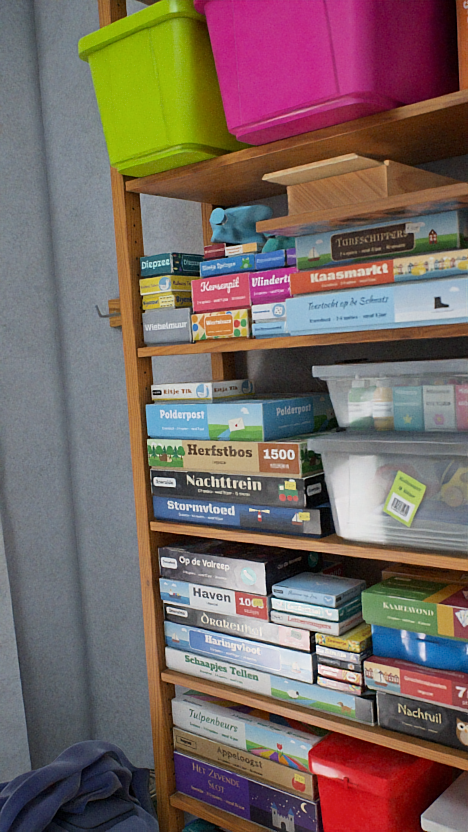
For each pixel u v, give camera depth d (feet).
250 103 4.079
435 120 3.933
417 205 3.496
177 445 5.078
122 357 6.827
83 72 6.769
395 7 3.797
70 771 5.212
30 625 7.093
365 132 4.073
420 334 3.928
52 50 6.988
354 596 4.692
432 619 4.114
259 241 4.927
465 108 3.761
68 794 5.095
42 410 7.179
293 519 4.603
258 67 4.006
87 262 6.985
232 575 4.934
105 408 7.033
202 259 5.244
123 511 7.023
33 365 7.103
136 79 4.523
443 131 4.149
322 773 4.498
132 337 5.208
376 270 3.891
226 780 5.175
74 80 6.850
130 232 5.170
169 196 5.374
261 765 4.976
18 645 6.998
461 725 4.073
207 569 5.060
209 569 5.050
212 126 4.518
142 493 5.301
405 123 3.953
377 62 3.726
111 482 7.084
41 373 7.169
